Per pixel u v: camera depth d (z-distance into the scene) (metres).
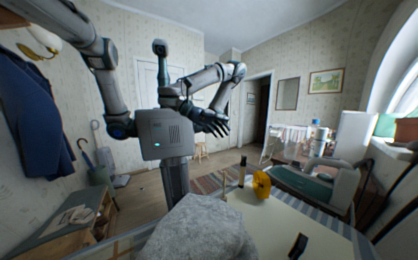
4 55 0.433
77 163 0.972
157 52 0.374
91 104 1.330
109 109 0.353
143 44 1.511
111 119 0.374
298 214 0.241
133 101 1.642
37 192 0.516
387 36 0.755
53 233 0.453
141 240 0.190
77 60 1.100
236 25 1.749
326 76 1.424
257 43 2.245
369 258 0.138
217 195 0.323
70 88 0.967
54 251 0.390
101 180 1.138
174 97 0.321
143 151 0.449
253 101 3.385
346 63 1.189
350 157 0.453
